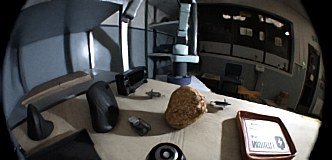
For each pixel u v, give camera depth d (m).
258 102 1.529
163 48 1.247
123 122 0.158
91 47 0.657
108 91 0.184
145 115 0.181
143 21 1.121
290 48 0.806
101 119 0.131
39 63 0.290
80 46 0.593
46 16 0.109
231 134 0.123
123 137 0.127
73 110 0.168
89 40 0.624
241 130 0.112
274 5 0.613
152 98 0.246
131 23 0.980
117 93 0.269
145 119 0.170
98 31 0.693
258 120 0.128
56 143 0.066
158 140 0.126
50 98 0.197
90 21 0.405
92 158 0.078
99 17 0.391
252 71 1.688
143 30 1.171
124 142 0.118
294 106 0.887
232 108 0.192
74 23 0.335
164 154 0.062
